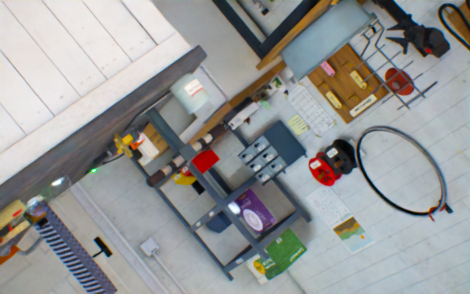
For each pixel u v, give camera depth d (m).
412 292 6.339
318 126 6.061
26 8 2.931
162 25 3.066
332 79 5.704
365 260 6.502
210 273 7.035
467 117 5.164
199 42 5.732
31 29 2.915
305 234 6.824
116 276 6.796
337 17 4.746
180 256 6.997
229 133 6.783
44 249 6.683
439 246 5.900
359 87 5.582
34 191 2.912
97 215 6.863
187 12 5.768
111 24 3.013
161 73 2.974
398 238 6.130
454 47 4.961
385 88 5.457
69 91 2.893
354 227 6.380
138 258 6.862
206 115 5.919
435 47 4.359
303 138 6.237
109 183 6.987
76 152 2.824
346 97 5.706
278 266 6.545
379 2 4.697
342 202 6.321
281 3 5.677
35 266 6.613
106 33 2.997
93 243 6.805
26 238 6.653
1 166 2.733
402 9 5.061
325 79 5.746
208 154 6.593
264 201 6.951
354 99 5.668
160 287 6.857
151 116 3.114
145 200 7.041
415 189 5.765
